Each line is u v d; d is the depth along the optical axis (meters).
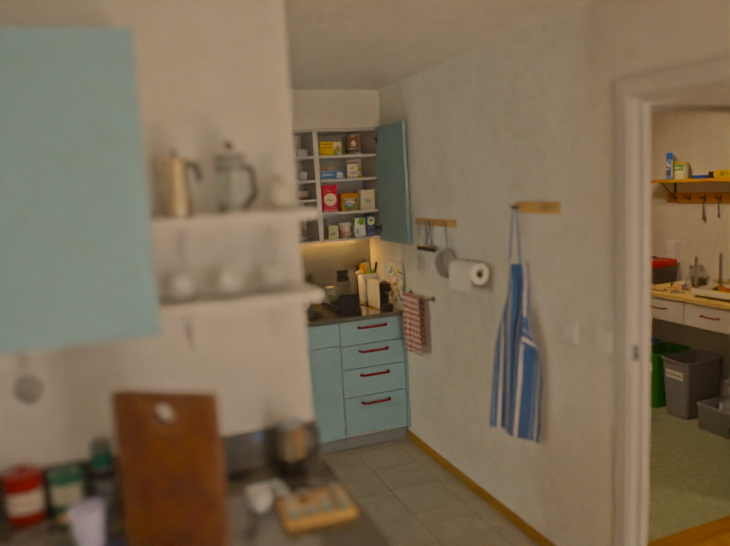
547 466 2.956
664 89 2.103
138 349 1.867
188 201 1.734
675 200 4.897
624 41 2.258
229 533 1.460
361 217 4.775
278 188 1.806
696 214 4.751
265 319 1.990
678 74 2.040
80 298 1.472
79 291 1.470
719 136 4.496
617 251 2.382
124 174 1.477
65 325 1.467
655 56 2.135
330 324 4.113
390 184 4.257
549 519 2.980
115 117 1.458
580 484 2.740
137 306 1.518
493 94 3.074
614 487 2.538
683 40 2.022
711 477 3.614
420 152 3.872
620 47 2.279
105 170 1.462
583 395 2.667
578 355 2.674
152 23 1.787
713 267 4.656
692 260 4.828
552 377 2.857
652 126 5.061
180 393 1.412
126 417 1.441
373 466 4.049
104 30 1.430
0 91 1.371
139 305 1.519
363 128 4.389
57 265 1.448
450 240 3.628
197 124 1.859
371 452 4.265
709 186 4.618
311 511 1.606
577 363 2.685
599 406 2.579
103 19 1.742
